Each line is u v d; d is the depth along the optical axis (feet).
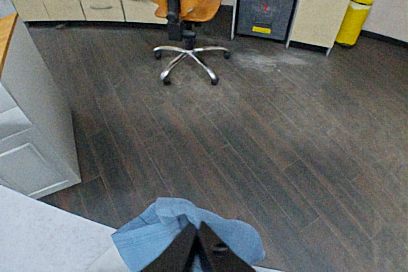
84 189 4.250
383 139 4.739
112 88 5.842
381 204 3.878
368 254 3.385
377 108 5.291
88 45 7.116
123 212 3.993
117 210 4.014
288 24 6.795
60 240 1.084
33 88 3.359
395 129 4.896
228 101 5.466
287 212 3.919
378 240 3.502
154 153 4.689
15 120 2.776
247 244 0.674
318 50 6.581
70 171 3.978
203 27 7.465
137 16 7.011
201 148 4.734
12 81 2.655
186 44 5.700
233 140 4.827
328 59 6.434
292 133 4.896
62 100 4.930
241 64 6.267
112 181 4.344
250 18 6.368
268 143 4.764
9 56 2.727
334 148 4.646
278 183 4.245
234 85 5.780
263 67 6.186
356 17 6.024
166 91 5.708
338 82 5.841
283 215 3.892
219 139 4.850
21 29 3.415
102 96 5.685
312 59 6.417
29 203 1.197
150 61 6.439
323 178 4.263
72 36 7.549
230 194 4.155
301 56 6.495
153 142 4.844
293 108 5.309
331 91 5.637
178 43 6.929
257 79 5.902
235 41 6.939
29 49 3.613
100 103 5.546
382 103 5.392
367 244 3.484
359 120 5.072
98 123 5.180
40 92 3.638
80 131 5.061
